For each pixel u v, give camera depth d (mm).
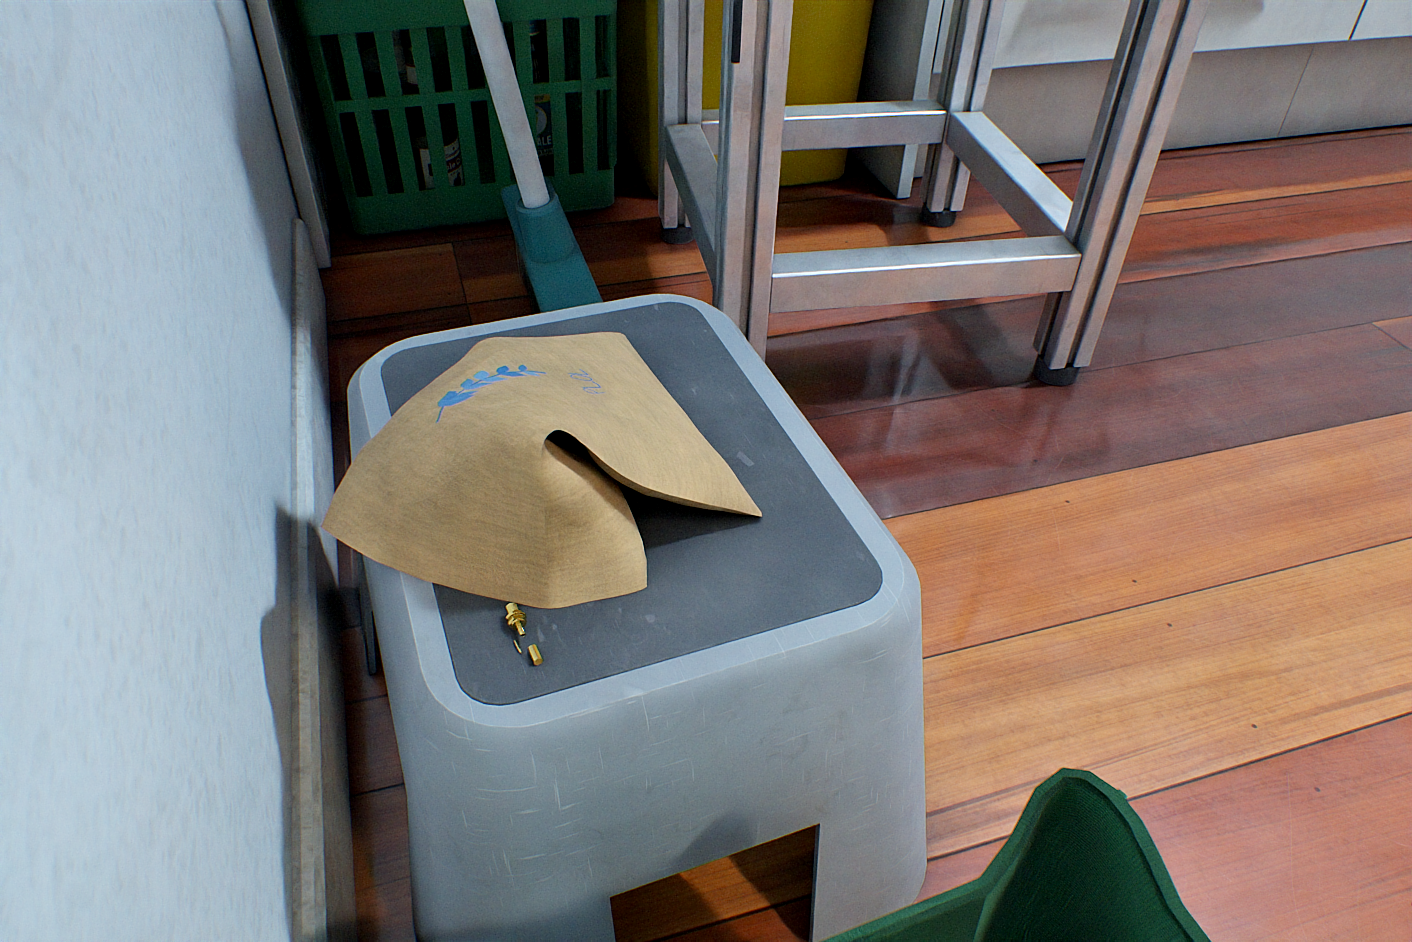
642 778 411
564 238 865
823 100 1173
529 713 386
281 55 926
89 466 303
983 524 792
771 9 665
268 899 417
